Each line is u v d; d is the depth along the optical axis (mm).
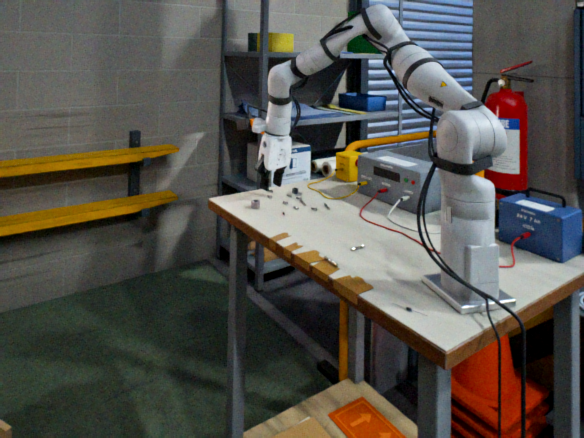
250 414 1618
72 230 2389
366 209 1274
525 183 1630
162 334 2061
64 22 2387
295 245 1027
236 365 1282
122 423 1568
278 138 1304
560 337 1021
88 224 2434
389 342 1739
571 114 1600
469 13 4337
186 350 1955
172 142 2706
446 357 672
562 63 1631
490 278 797
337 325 2155
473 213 798
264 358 1914
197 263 2749
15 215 2166
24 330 2069
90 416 1595
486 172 1691
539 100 1691
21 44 2275
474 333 717
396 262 955
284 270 2684
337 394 1488
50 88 2344
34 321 2138
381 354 1713
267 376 1808
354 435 1325
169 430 1543
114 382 1759
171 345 1986
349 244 1040
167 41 2701
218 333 2076
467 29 4314
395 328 751
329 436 1309
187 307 2280
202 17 2832
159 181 2657
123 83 2552
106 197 2489
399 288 850
